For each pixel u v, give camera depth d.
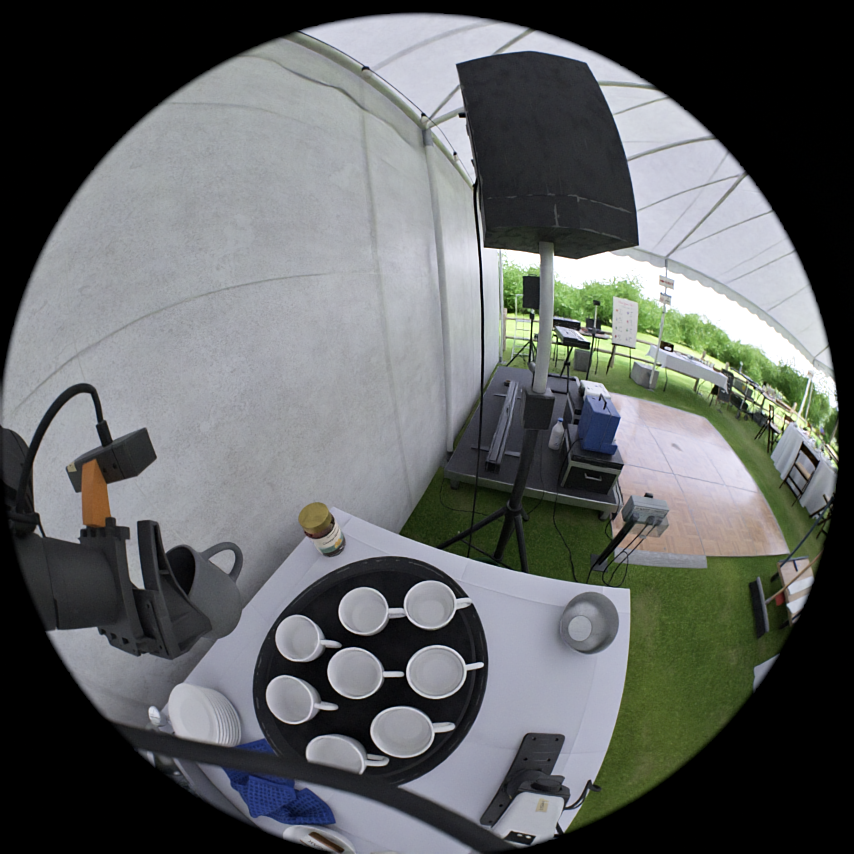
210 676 0.174
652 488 1.265
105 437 0.063
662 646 0.408
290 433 0.575
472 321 2.048
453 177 1.088
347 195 0.488
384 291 0.809
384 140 0.462
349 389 0.769
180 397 0.296
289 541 0.608
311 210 0.412
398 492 1.244
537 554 1.120
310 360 0.589
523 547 0.760
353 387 0.787
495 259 2.891
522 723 0.153
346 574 0.423
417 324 1.105
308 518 0.420
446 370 1.473
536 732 0.131
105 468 0.060
